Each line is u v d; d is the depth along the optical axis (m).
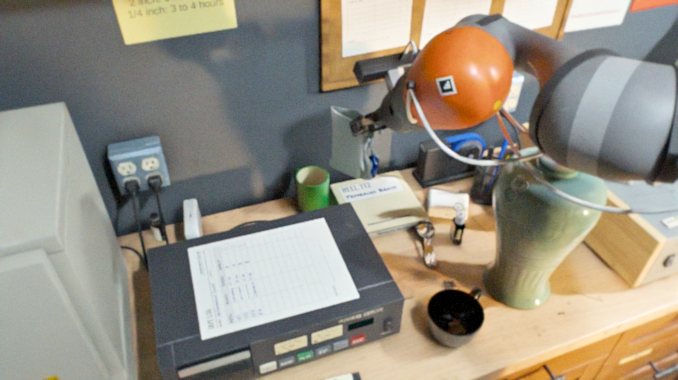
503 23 0.681
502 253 1.007
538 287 1.032
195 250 1.007
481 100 0.628
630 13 1.374
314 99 1.185
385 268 0.977
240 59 1.060
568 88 0.559
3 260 0.608
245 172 1.243
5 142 0.765
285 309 0.902
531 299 1.046
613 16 1.357
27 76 0.934
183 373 0.828
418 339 0.997
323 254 1.002
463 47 0.627
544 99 0.578
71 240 0.683
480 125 1.434
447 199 1.268
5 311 0.633
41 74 0.940
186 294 0.926
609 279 1.116
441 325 1.013
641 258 1.042
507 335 1.006
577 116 0.551
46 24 0.893
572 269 1.136
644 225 1.025
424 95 0.669
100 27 0.927
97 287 0.771
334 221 1.074
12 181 0.696
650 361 1.338
